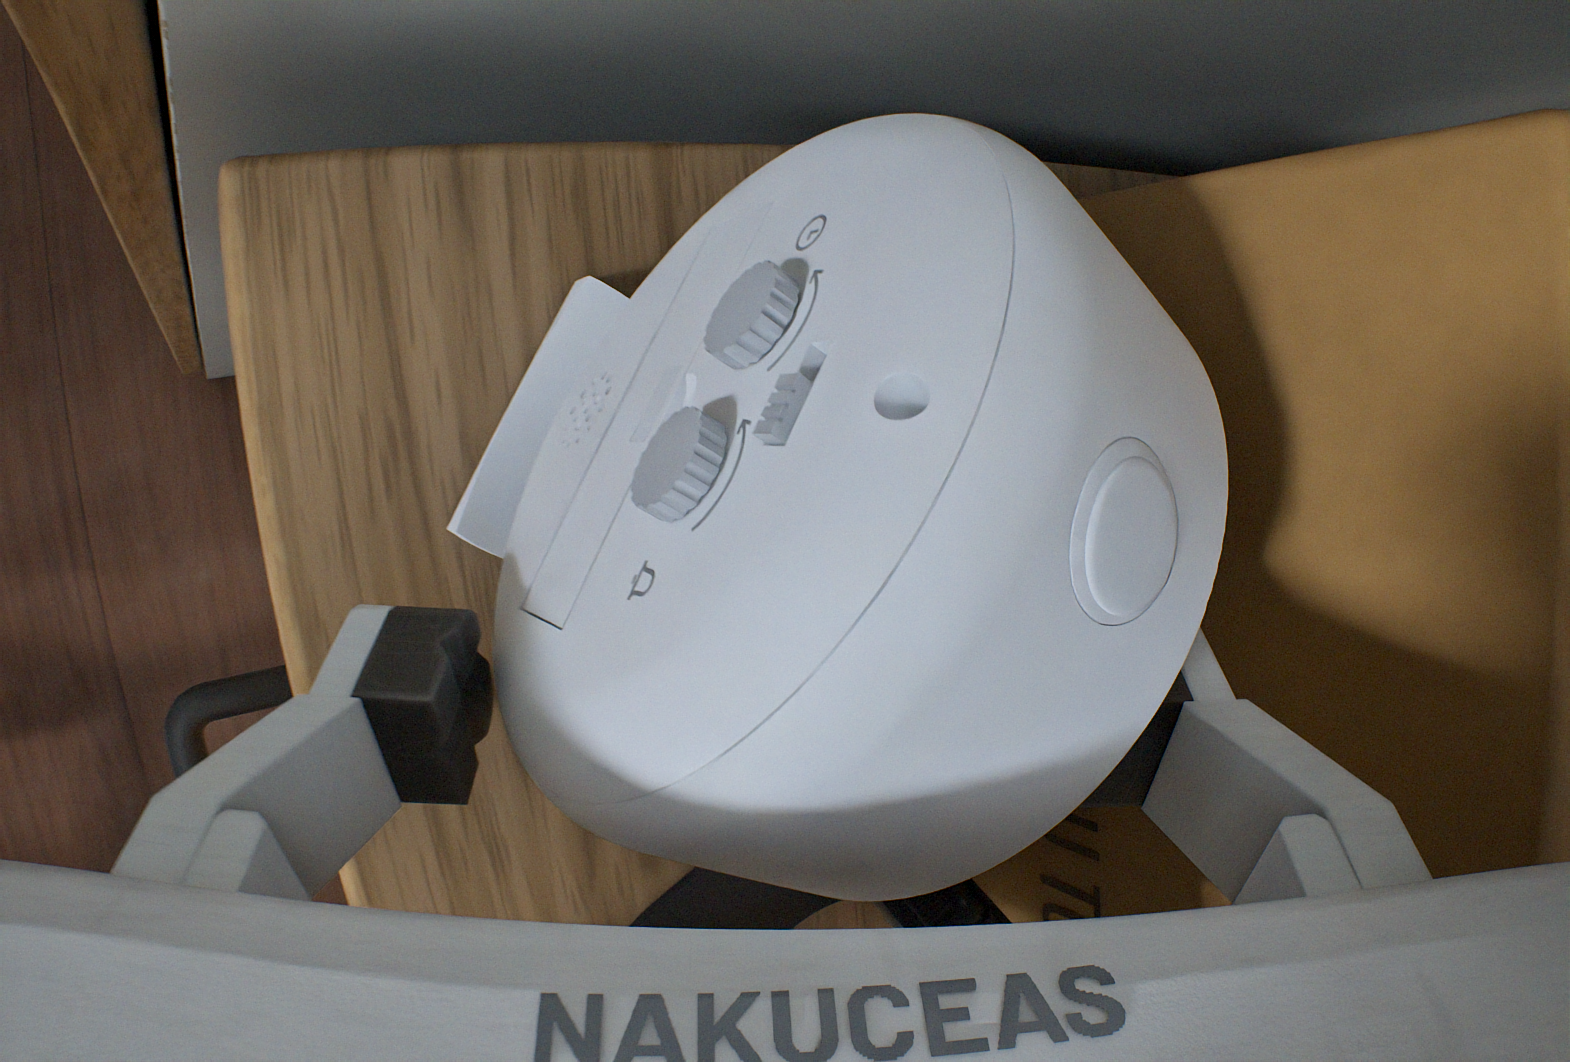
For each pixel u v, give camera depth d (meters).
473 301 0.140
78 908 0.062
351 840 0.098
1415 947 0.061
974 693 0.076
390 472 0.135
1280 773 0.086
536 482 0.129
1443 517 0.101
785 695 0.074
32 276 0.685
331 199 0.127
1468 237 0.091
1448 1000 0.057
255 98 0.149
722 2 0.145
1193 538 0.088
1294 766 0.087
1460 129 0.089
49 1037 0.053
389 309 0.133
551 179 0.145
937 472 0.072
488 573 0.144
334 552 0.131
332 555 0.131
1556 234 0.083
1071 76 0.205
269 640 0.825
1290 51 0.186
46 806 0.712
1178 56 0.191
